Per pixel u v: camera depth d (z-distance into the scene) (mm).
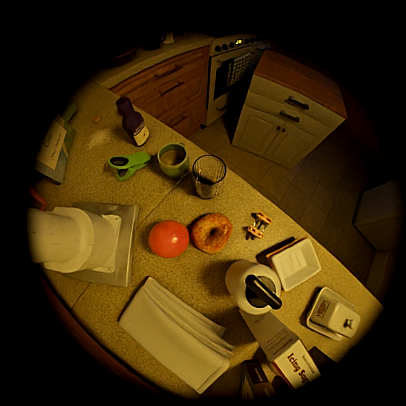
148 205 322
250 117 1075
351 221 1455
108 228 256
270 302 157
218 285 298
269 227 344
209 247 284
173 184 342
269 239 337
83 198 305
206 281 298
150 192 330
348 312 252
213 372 192
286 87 750
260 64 762
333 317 246
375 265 1299
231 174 367
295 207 1392
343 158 1699
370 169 1760
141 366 232
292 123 986
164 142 368
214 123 1534
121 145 352
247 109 1013
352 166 1692
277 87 771
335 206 1469
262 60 787
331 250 1330
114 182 325
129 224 289
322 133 951
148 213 319
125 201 317
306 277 276
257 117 1058
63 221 168
